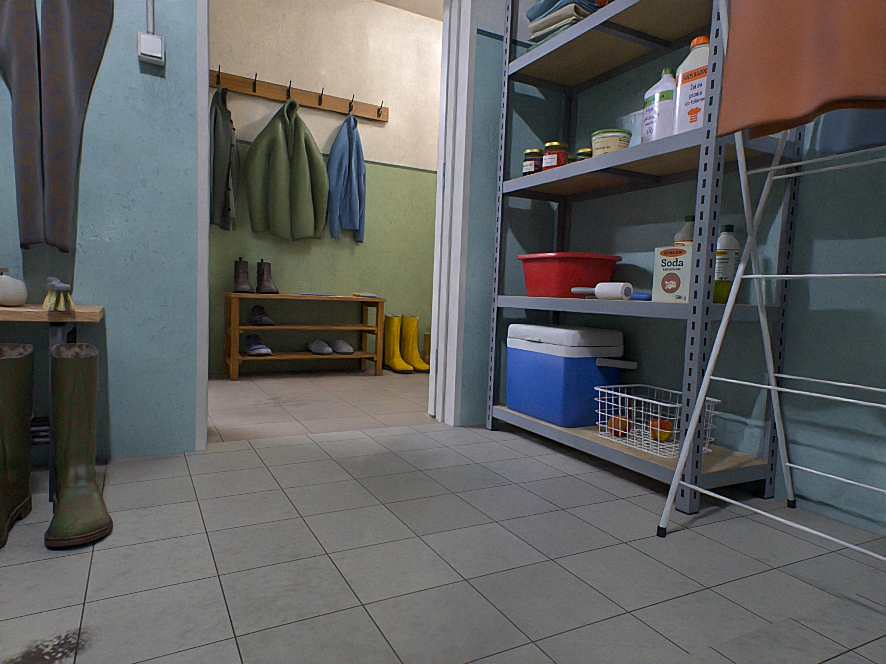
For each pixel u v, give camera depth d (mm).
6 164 1520
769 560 1189
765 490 1551
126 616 905
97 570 1043
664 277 1559
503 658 830
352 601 962
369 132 3685
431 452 1862
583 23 1746
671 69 1696
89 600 948
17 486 1235
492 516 1348
